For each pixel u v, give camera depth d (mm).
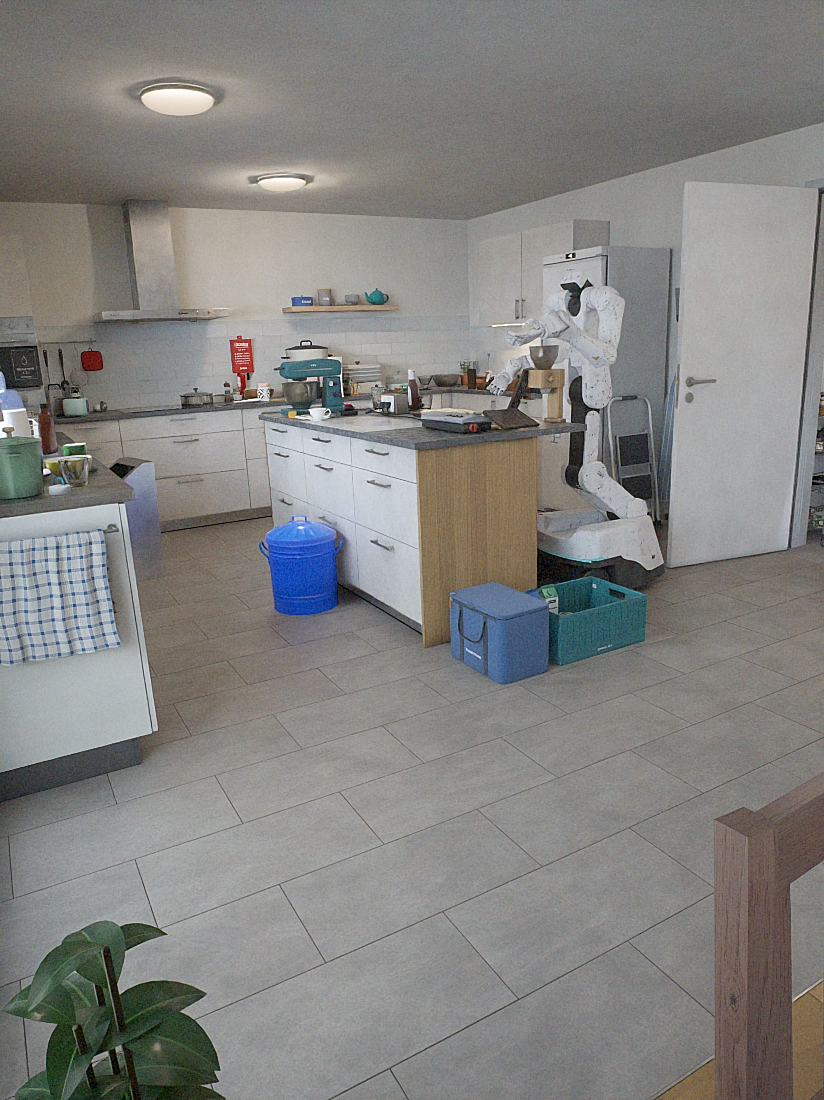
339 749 2530
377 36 2722
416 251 6813
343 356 6683
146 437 5451
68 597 2204
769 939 603
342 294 6562
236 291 6116
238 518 5997
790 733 2502
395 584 3494
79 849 2055
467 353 7299
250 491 5924
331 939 1708
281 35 2674
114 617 2337
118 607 2336
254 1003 1543
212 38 2669
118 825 2157
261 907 1817
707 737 2503
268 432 4709
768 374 4220
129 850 2045
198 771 2427
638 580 3861
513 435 3302
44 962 817
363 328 6718
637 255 4882
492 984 1568
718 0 2502
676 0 2497
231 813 2197
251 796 2279
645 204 5173
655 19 2648
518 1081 1353
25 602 2145
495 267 6176
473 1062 1394
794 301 4159
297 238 6263
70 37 2587
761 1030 614
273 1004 1539
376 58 2936
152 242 5486
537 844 2008
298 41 2735
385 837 2063
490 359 7034
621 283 4867
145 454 5474
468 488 3270
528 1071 1371
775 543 4542
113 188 4988
